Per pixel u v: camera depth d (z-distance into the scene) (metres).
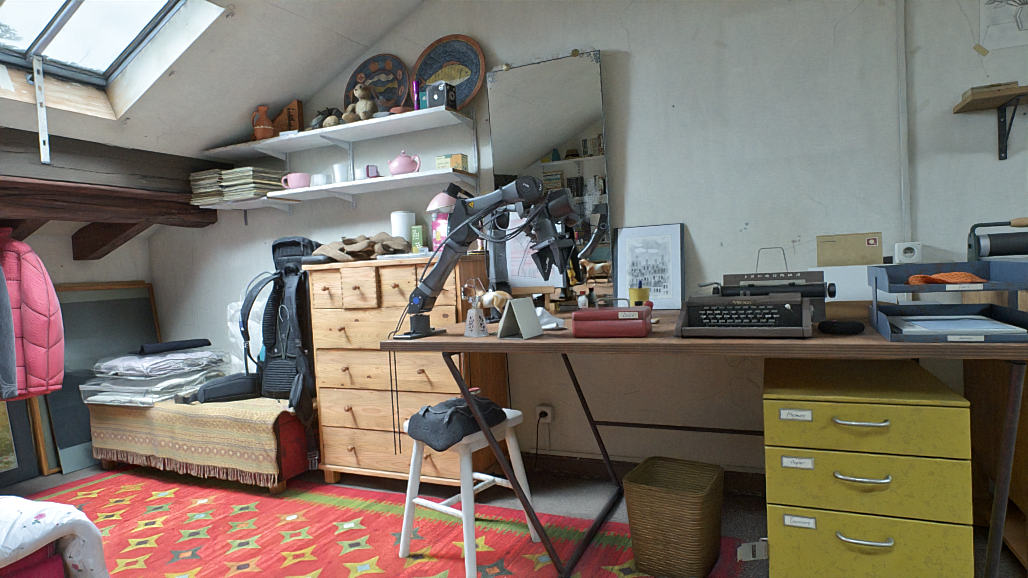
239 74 2.663
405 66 2.782
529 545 1.961
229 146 2.991
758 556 1.395
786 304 1.433
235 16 2.339
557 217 1.622
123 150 2.768
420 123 2.673
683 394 2.374
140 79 2.504
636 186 2.406
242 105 2.879
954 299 1.986
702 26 2.267
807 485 1.352
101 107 2.547
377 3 2.635
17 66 2.305
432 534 2.080
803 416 1.346
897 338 1.242
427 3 2.761
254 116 2.954
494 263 2.165
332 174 3.048
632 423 2.358
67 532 1.428
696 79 2.287
